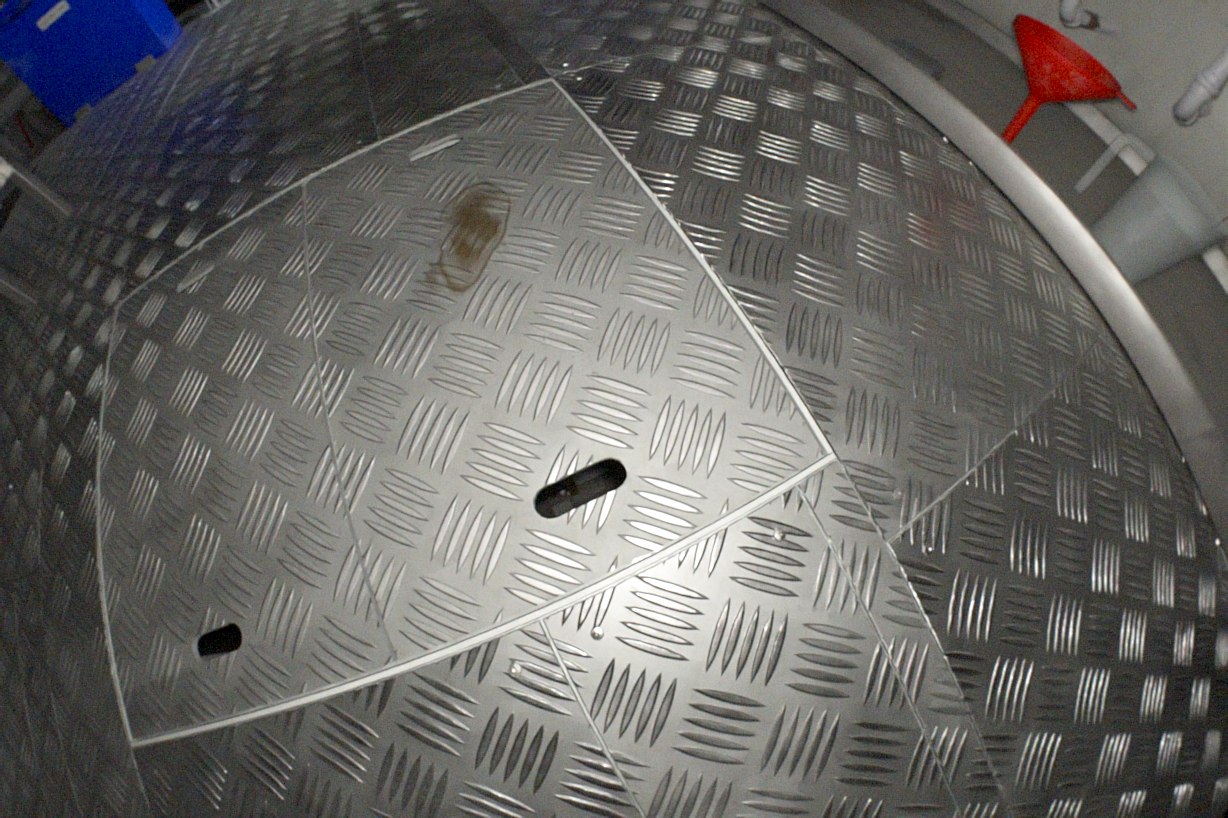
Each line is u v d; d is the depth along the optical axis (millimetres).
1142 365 306
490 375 330
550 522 288
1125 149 450
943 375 321
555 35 547
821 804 205
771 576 270
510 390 325
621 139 433
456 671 250
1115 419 297
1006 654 231
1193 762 142
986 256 372
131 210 474
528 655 255
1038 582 249
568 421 315
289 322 358
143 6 709
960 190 412
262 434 315
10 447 312
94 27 623
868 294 352
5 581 241
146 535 278
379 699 240
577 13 581
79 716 199
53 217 530
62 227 502
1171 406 278
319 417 320
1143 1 284
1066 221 345
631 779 221
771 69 500
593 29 551
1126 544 249
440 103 481
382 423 317
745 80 485
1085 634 225
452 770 223
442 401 323
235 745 216
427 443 310
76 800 159
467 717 238
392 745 228
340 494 296
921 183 412
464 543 283
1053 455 288
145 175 513
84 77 715
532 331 343
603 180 407
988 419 304
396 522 288
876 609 256
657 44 526
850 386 319
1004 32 556
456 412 319
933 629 246
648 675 248
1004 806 181
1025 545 262
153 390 336
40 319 401
